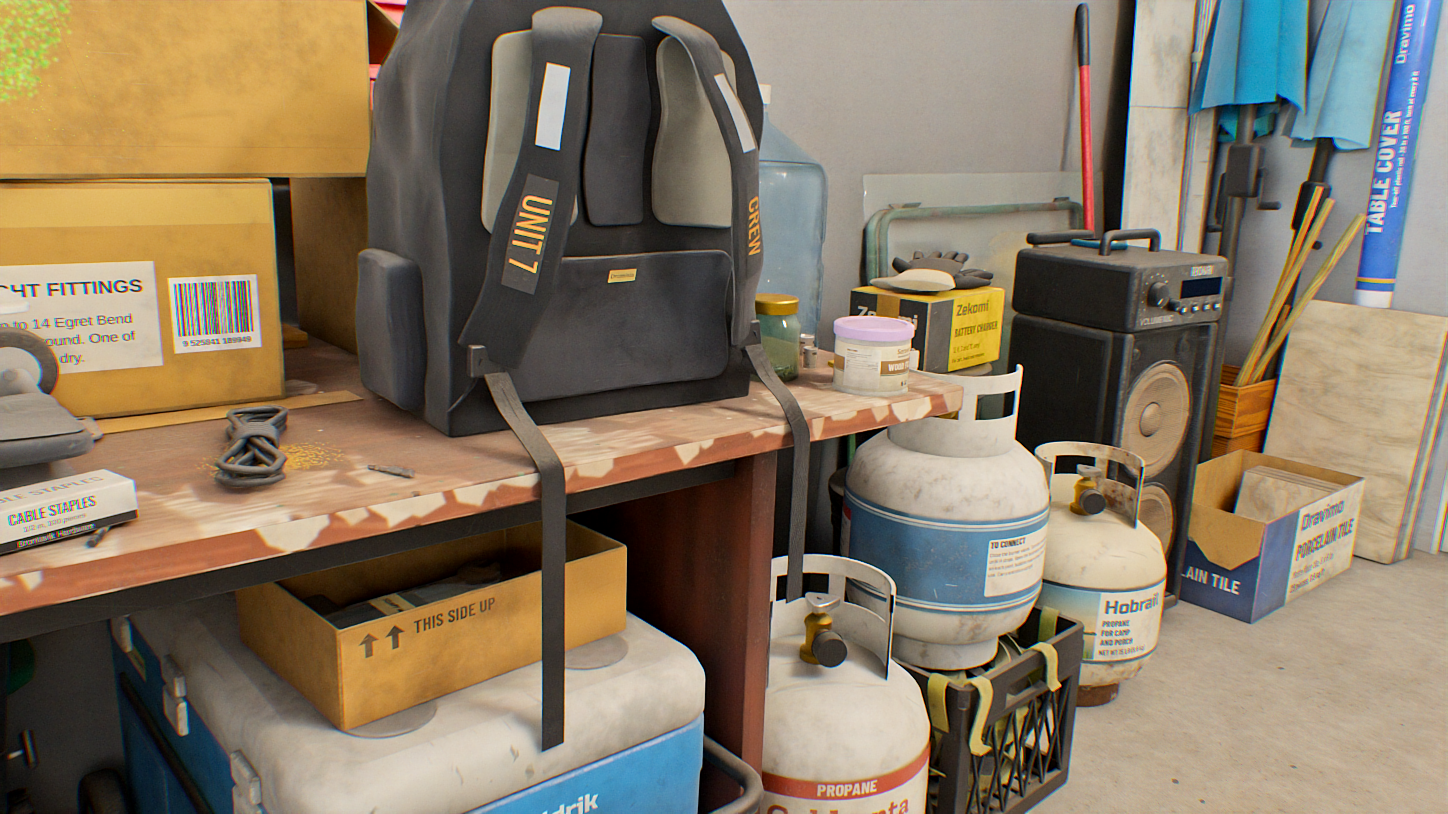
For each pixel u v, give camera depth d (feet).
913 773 4.751
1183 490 8.006
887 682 4.879
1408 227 9.553
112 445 3.390
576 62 3.338
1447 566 9.466
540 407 3.715
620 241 3.745
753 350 4.002
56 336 3.526
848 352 4.299
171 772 4.257
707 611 4.314
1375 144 9.663
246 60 3.715
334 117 3.947
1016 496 5.368
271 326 3.875
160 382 3.718
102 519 2.703
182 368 3.746
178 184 3.625
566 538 4.296
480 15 3.308
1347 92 9.247
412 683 3.525
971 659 5.699
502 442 3.548
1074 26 8.927
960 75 8.207
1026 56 8.633
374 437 3.556
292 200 4.996
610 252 3.730
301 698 3.583
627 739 3.734
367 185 3.916
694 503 4.289
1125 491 7.074
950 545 5.326
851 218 7.810
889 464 5.500
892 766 4.653
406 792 3.240
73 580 2.566
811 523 6.526
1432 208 9.402
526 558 4.526
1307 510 8.473
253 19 3.706
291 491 3.043
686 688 3.865
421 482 3.148
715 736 4.380
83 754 5.340
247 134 3.762
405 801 3.239
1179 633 8.019
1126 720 6.821
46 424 2.876
